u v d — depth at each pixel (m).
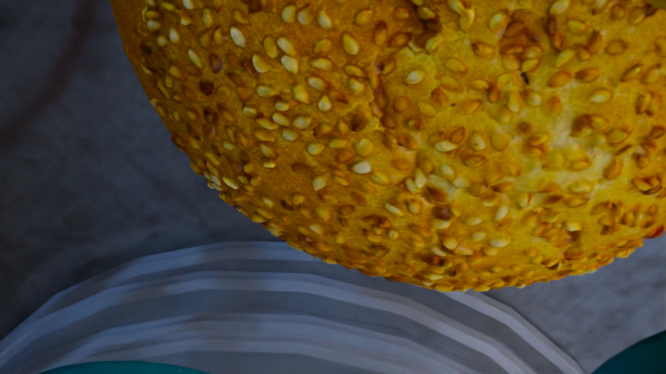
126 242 0.222
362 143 0.166
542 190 0.169
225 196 0.186
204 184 0.216
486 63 0.160
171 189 0.216
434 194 0.170
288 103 0.165
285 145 0.170
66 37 0.204
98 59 0.206
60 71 0.207
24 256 0.224
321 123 0.166
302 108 0.166
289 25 0.161
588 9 0.158
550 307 0.224
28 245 0.223
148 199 0.218
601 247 0.179
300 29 0.161
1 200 0.219
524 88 0.162
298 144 0.169
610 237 0.178
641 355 0.120
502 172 0.167
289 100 0.165
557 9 0.157
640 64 0.161
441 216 0.172
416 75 0.161
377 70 0.162
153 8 0.170
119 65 0.206
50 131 0.212
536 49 0.159
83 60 0.206
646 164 0.169
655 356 0.120
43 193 0.218
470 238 0.174
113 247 0.223
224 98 0.170
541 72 0.161
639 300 0.222
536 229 0.173
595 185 0.169
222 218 0.219
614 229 0.176
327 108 0.165
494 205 0.170
